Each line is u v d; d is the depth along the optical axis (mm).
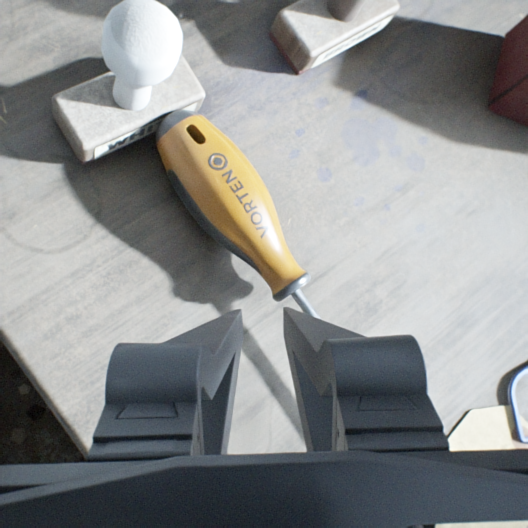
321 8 329
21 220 289
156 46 241
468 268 345
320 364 158
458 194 353
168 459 103
